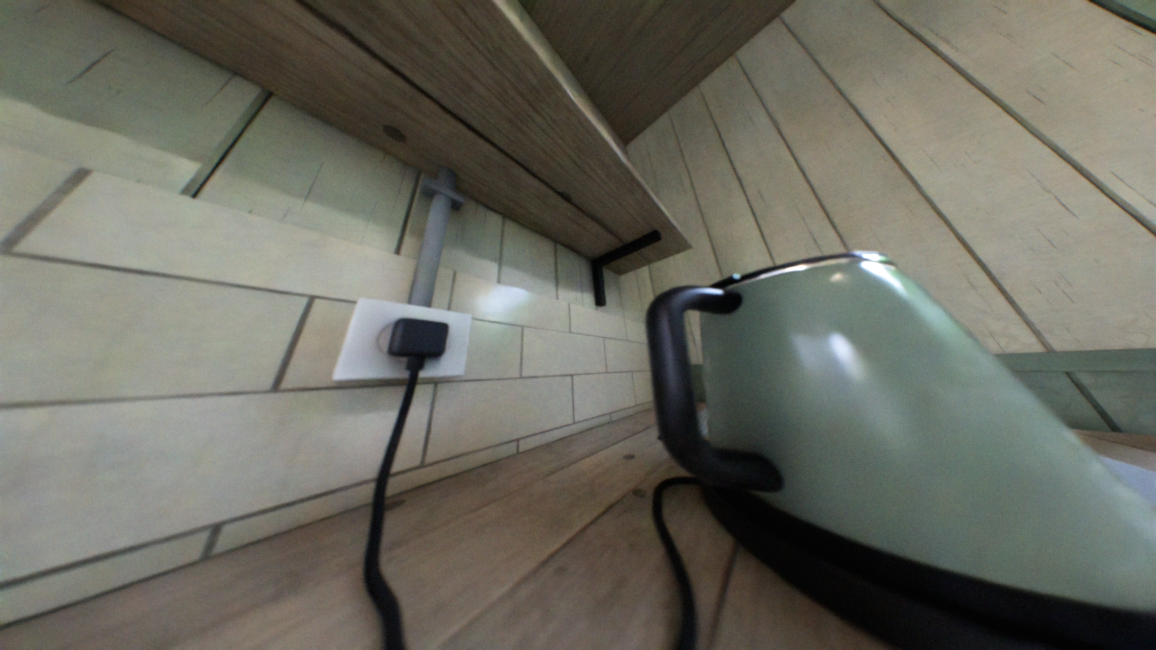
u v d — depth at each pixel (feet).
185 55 0.555
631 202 1.113
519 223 1.260
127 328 0.399
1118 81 1.027
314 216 0.648
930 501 0.265
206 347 0.449
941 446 0.276
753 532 0.359
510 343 0.963
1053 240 1.056
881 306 0.359
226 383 0.455
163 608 0.308
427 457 0.654
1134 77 1.005
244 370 0.474
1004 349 1.084
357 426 0.570
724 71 2.492
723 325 0.520
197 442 0.417
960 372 0.303
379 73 0.609
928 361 0.314
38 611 0.306
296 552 0.399
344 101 0.669
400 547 0.403
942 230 1.277
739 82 2.339
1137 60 1.008
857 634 0.254
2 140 0.384
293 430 0.498
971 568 0.239
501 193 1.032
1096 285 0.973
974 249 1.195
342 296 0.616
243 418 0.458
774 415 0.390
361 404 0.586
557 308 1.242
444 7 0.503
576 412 1.131
